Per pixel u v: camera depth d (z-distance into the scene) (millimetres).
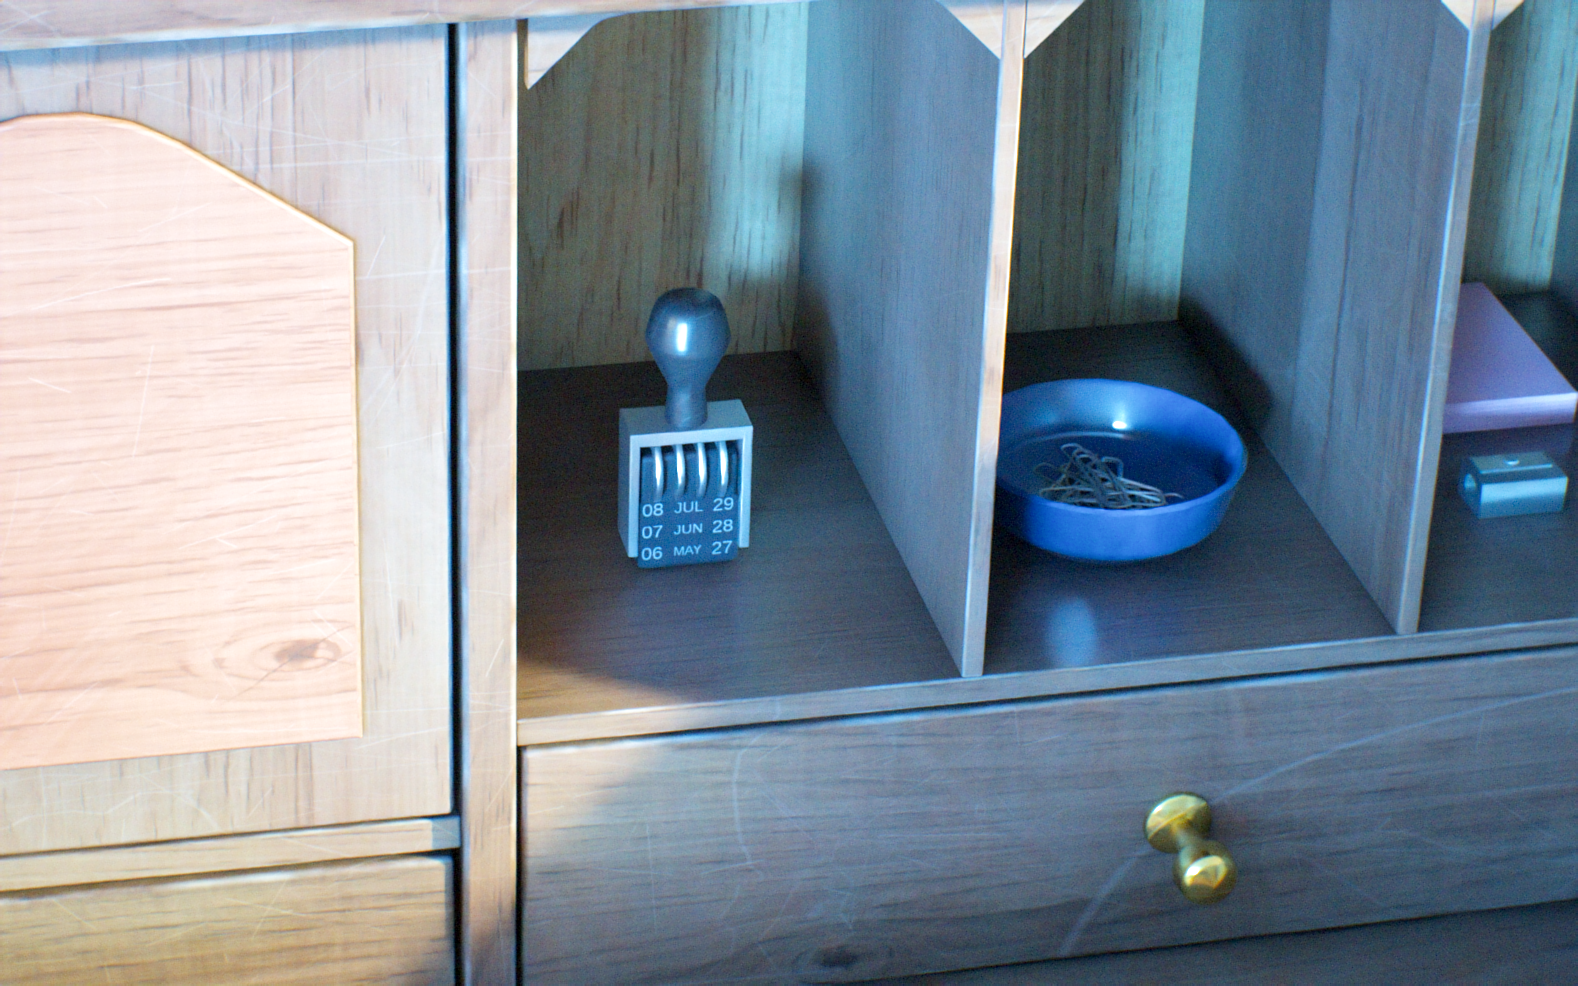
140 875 1019
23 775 996
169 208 930
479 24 926
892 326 1089
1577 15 1215
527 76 940
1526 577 1096
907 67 1052
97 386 947
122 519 965
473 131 938
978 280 998
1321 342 1109
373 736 1012
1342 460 1099
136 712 991
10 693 981
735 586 1084
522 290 1183
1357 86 1066
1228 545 1109
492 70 932
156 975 1032
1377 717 1078
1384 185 1052
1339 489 1103
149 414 954
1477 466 1129
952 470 1037
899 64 1060
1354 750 1082
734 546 1092
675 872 1053
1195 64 1196
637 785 1038
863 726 1044
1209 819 1079
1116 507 1101
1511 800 1101
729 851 1054
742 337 1206
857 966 1080
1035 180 1202
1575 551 1110
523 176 1166
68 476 957
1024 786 1064
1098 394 1143
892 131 1073
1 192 919
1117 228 1216
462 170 943
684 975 1069
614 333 1196
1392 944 1107
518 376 1191
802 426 1167
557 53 938
